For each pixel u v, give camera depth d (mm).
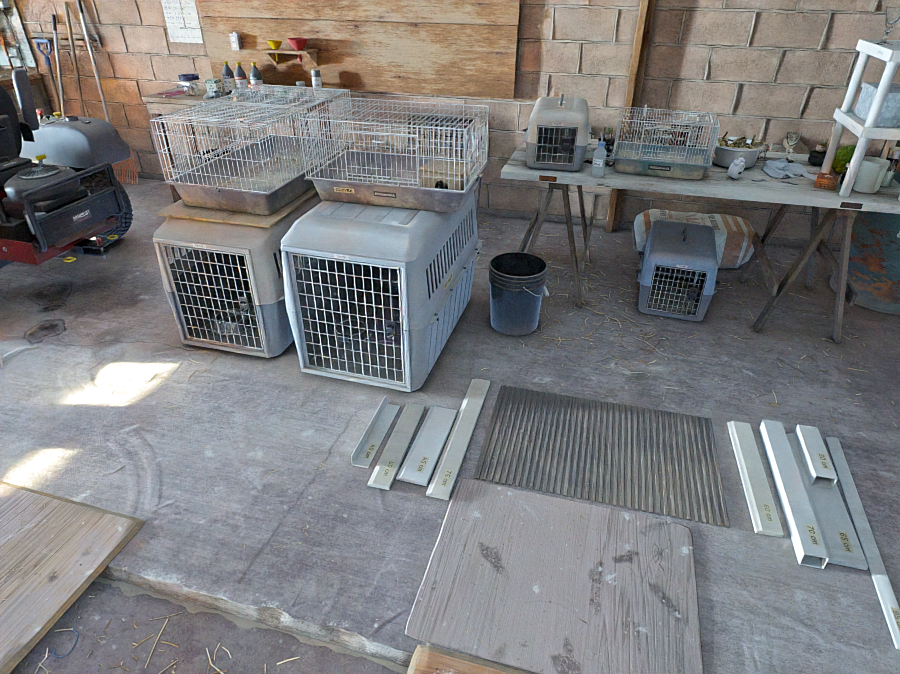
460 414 2627
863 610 1855
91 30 4821
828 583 1935
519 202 4577
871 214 3331
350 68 4345
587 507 2194
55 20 4838
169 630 1861
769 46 3625
